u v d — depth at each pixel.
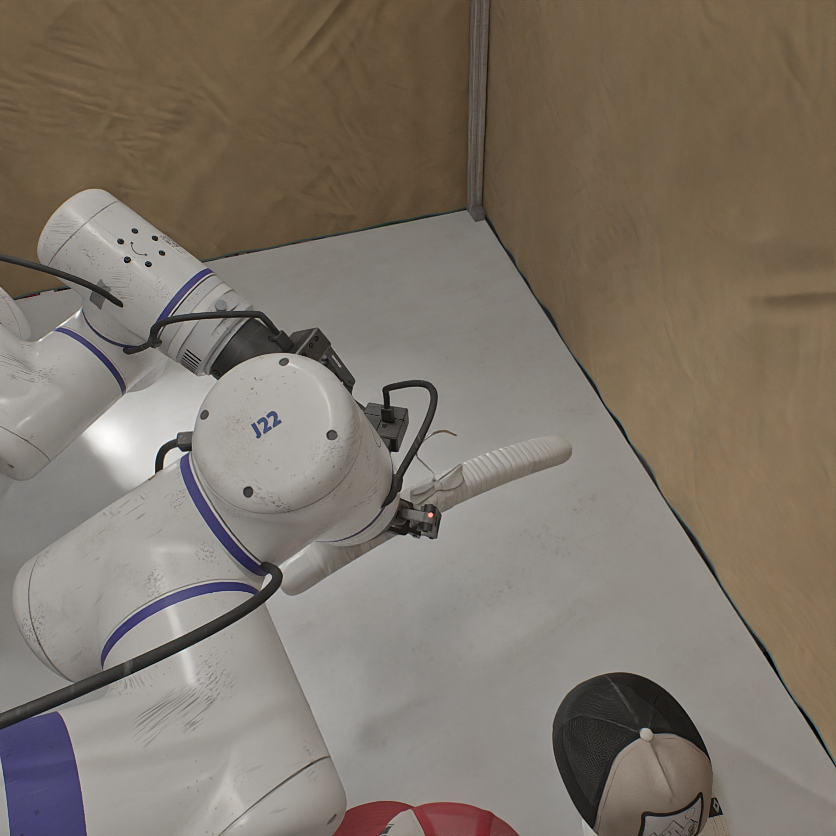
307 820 0.314
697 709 0.860
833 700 0.793
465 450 1.155
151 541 0.397
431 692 0.889
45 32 1.146
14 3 1.105
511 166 1.380
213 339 0.633
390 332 1.364
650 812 0.690
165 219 1.452
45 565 0.408
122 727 0.308
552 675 0.897
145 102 1.270
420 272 1.492
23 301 1.484
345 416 0.376
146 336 0.643
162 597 0.373
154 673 0.346
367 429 0.419
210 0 1.175
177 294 0.624
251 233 1.537
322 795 0.323
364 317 1.399
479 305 1.408
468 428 1.187
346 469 0.381
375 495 0.457
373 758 0.838
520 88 1.246
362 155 1.472
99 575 0.395
